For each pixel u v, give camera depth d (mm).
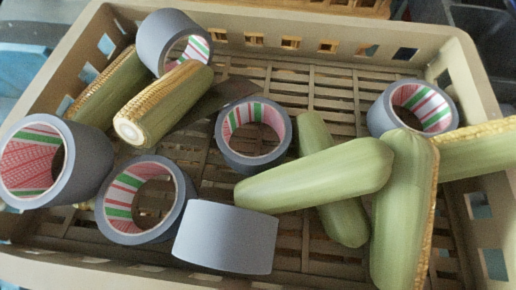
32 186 236
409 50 2293
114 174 239
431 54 341
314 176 195
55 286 177
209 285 185
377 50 347
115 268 198
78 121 270
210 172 295
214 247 166
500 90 1396
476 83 272
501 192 225
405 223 191
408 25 316
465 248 256
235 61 379
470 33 1743
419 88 300
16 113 245
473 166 209
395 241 197
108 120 297
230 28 344
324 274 246
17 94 3188
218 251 165
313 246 258
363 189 179
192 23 281
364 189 179
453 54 310
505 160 199
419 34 313
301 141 266
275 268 248
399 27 314
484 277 231
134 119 208
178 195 231
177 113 250
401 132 196
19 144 230
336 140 317
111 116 298
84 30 305
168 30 263
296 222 269
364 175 174
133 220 267
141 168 256
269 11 325
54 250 242
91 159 226
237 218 176
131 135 221
